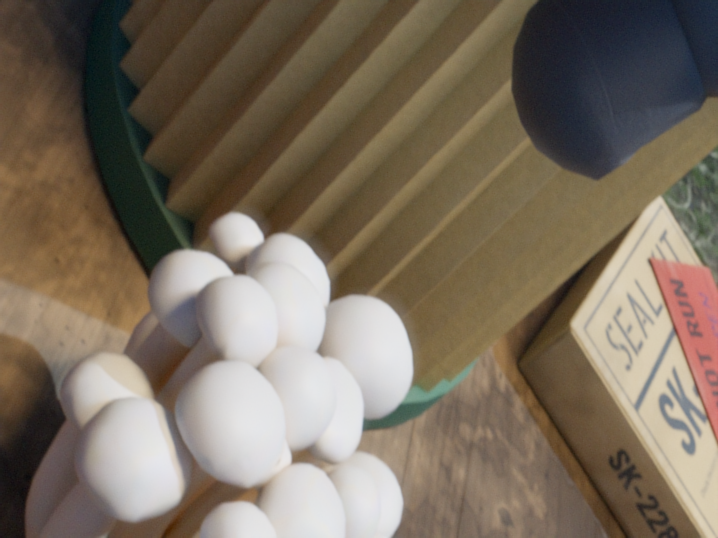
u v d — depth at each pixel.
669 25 0.091
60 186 0.297
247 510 0.199
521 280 0.324
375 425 0.351
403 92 0.276
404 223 0.298
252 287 0.217
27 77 0.303
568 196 0.300
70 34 0.321
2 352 0.264
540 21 0.093
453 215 0.296
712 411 0.484
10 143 0.290
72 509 0.203
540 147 0.097
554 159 0.097
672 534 0.441
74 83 0.315
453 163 0.290
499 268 0.313
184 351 0.229
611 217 0.322
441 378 0.355
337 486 0.231
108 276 0.298
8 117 0.293
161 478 0.196
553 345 0.427
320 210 0.295
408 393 0.351
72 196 0.299
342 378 0.242
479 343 0.348
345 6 0.272
